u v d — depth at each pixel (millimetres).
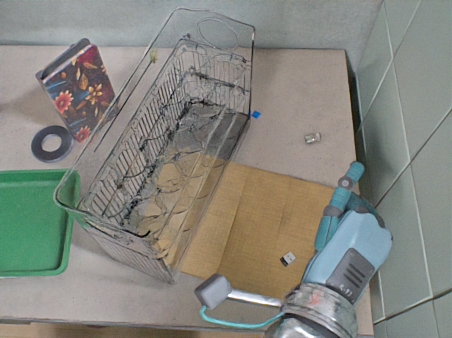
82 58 529
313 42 697
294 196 586
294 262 547
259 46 711
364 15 641
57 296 543
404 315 501
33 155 635
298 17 651
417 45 485
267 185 595
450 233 397
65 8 659
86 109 599
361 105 710
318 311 337
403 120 526
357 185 595
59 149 630
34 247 571
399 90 538
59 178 605
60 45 733
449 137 404
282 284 535
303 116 647
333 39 688
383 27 608
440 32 429
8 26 699
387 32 591
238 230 568
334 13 641
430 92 448
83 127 620
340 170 606
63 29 699
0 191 609
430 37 452
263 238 562
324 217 388
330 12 639
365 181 675
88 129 633
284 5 632
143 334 1011
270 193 590
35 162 630
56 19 680
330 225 380
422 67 470
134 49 718
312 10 638
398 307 520
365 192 673
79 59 526
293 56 699
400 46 538
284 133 636
